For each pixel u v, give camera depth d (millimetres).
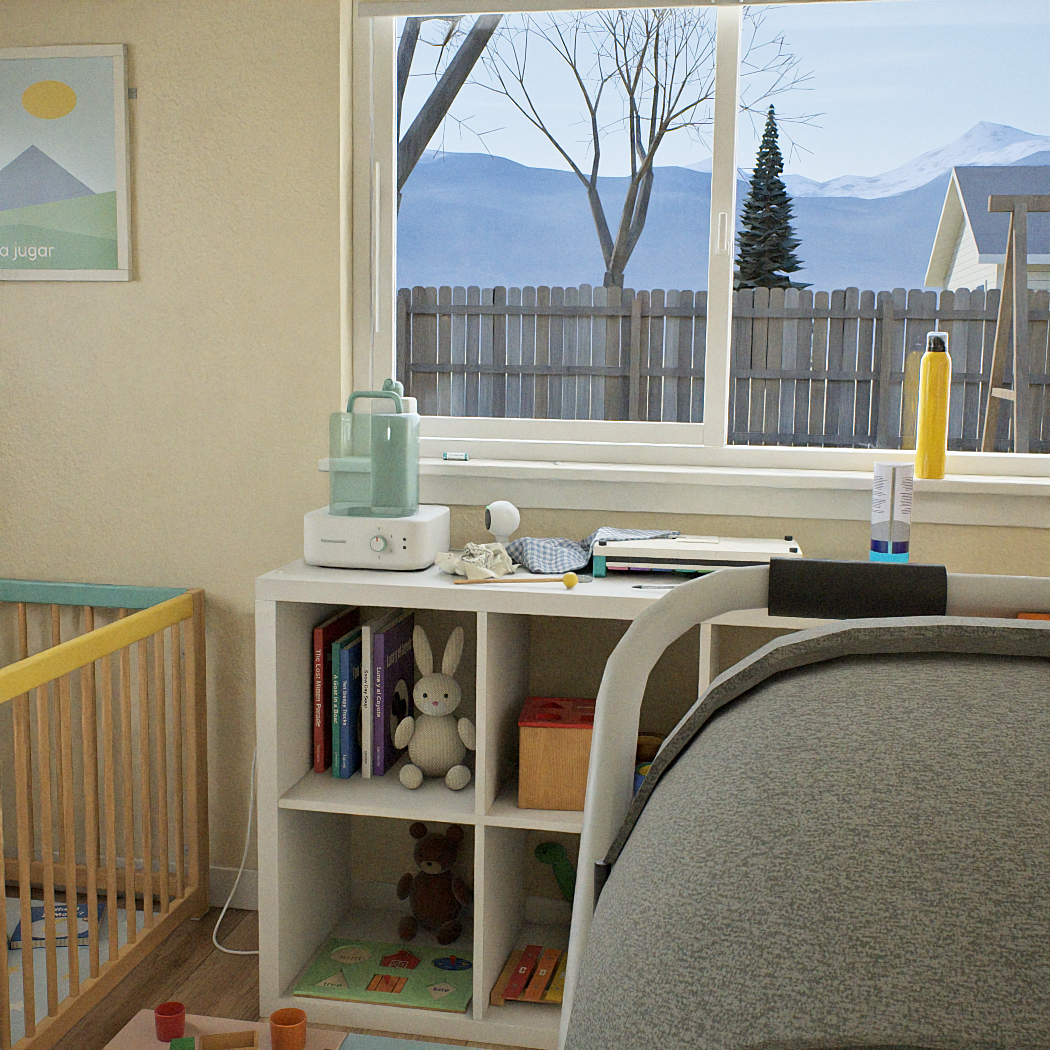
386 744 2355
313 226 2504
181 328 2580
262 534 2602
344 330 2542
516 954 2394
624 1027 353
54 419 2656
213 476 2607
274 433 2571
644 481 2396
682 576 2250
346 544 2248
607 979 384
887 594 651
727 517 2425
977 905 322
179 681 2520
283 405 2560
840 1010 308
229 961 2476
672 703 2489
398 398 2282
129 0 2517
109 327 2608
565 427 2540
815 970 319
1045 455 2420
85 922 2544
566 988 581
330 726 2383
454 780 2252
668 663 2481
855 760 380
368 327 2583
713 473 2372
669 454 2503
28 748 2713
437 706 2276
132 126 2547
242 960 2480
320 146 2482
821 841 353
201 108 2517
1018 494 2276
